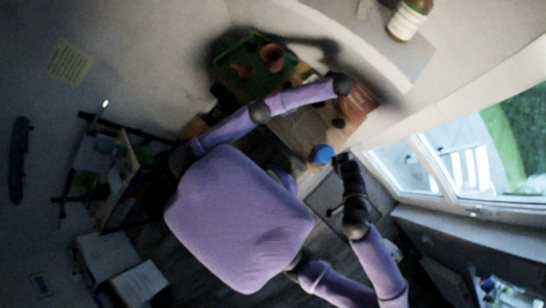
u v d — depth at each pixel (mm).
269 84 803
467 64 186
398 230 1373
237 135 525
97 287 797
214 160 457
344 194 362
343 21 262
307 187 1530
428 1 125
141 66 754
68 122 505
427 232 911
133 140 1120
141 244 1610
